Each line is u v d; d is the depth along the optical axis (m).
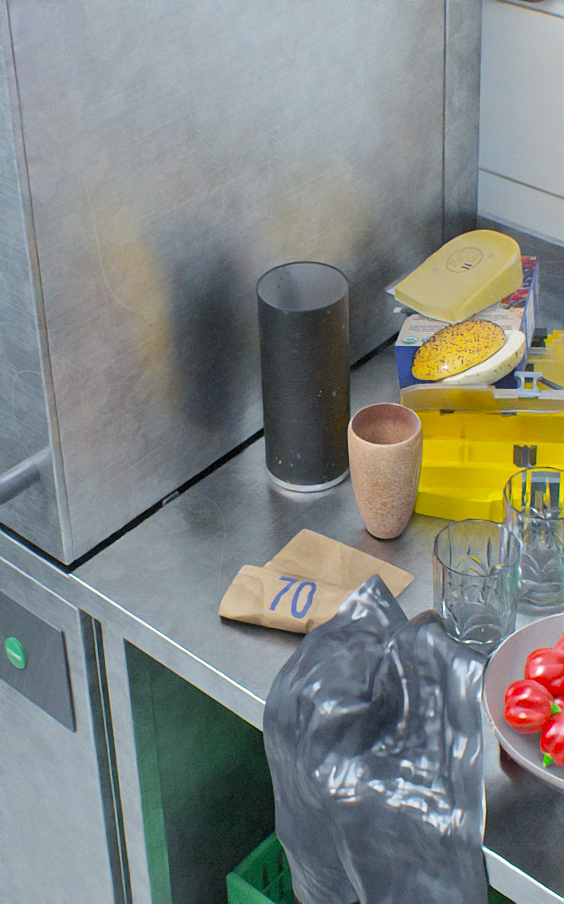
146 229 1.649
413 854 1.446
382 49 1.854
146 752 1.819
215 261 1.745
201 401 1.798
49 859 2.037
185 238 1.697
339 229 1.895
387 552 1.711
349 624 1.549
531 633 1.492
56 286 1.577
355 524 1.751
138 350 1.694
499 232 2.083
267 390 1.767
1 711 1.971
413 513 1.762
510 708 1.406
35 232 1.536
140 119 1.595
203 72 1.643
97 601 1.687
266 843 2.046
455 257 1.929
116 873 1.944
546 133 1.984
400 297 1.920
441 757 1.439
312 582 1.616
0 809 2.084
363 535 1.736
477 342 1.747
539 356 1.989
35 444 1.661
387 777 1.452
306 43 1.750
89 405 1.663
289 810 1.563
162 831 1.889
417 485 1.698
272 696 1.535
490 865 1.390
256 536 1.743
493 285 1.876
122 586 1.687
